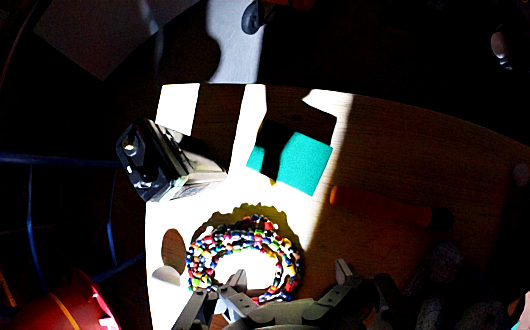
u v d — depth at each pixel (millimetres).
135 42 1131
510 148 188
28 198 235
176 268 250
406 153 221
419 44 1017
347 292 105
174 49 1222
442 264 160
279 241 227
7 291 239
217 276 242
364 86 1060
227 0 1197
